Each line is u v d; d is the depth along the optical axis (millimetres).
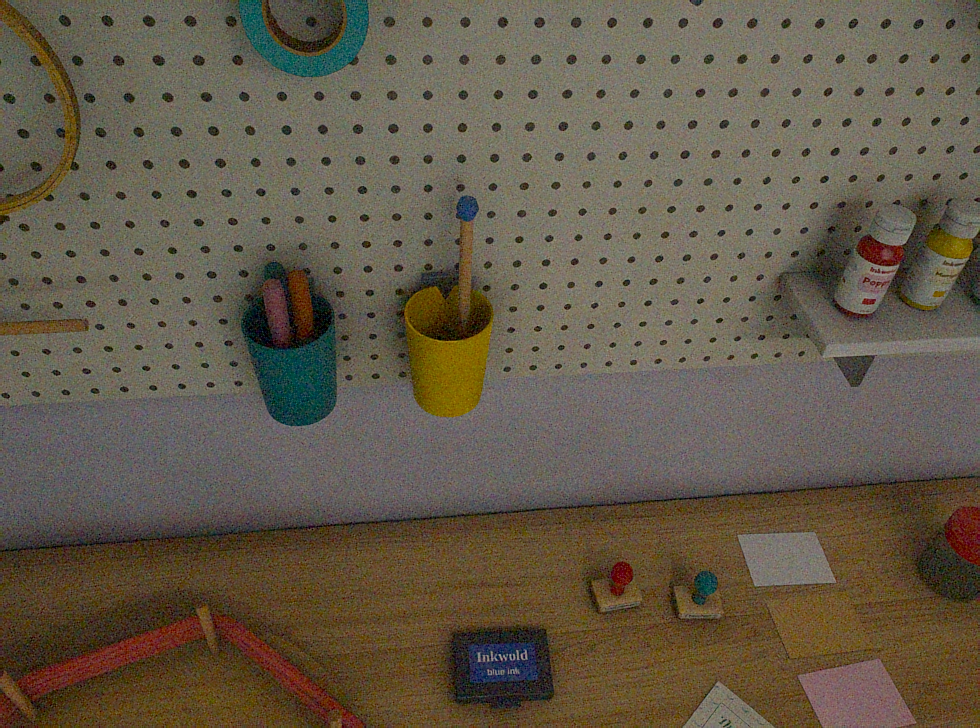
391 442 858
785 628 880
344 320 695
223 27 510
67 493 850
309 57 484
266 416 805
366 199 612
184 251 624
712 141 615
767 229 684
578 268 687
